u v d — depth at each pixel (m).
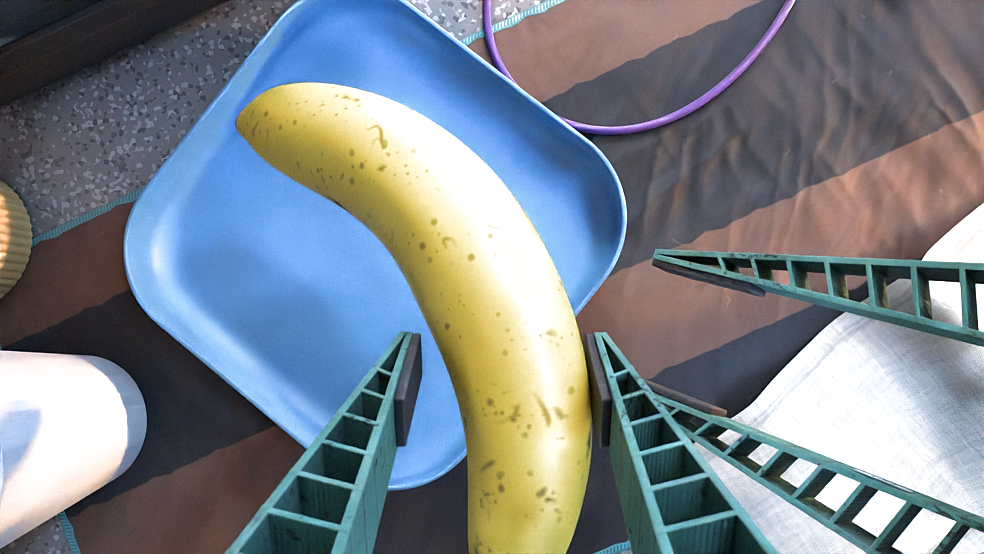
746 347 0.315
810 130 0.317
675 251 0.215
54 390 0.268
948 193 0.312
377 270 0.324
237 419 0.328
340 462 0.125
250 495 0.326
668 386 0.316
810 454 0.179
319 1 0.313
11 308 0.337
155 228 0.325
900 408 0.306
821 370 0.306
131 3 0.300
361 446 0.135
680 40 0.323
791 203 0.316
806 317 0.314
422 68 0.327
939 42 0.315
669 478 0.126
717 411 0.201
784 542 0.301
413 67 0.327
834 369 0.306
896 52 0.316
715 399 0.314
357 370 0.323
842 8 0.319
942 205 0.312
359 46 0.329
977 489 0.299
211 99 0.336
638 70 0.323
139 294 0.307
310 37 0.328
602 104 0.324
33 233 0.339
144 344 0.332
